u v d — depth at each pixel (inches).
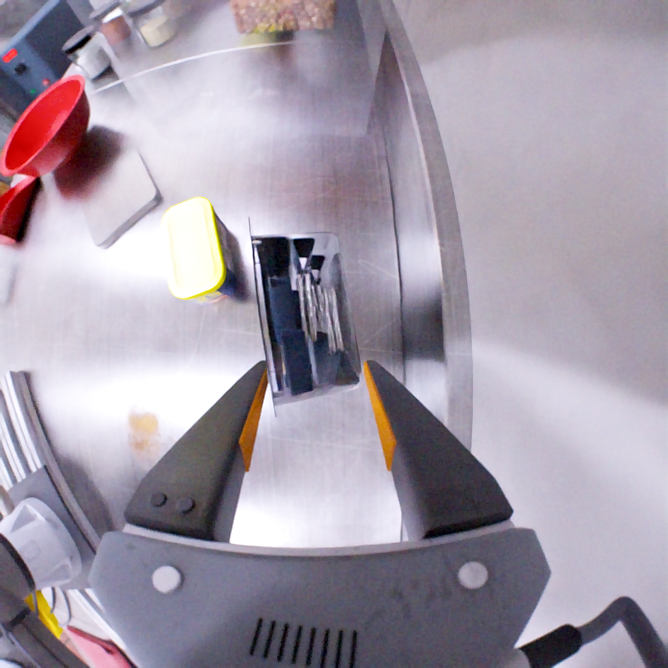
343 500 10.64
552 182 3.66
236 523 10.43
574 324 3.60
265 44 12.41
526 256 4.76
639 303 2.31
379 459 10.80
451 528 2.15
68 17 12.63
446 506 2.29
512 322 5.40
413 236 9.34
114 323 10.94
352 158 11.73
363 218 11.51
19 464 8.97
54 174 11.49
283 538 10.43
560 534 3.21
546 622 2.59
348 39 12.53
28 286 10.93
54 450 10.32
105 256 11.16
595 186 2.75
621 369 2.63
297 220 11.44
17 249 11.08
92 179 11.47
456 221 7.50
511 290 5.38
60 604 9.08
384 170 11.72
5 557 4.60
